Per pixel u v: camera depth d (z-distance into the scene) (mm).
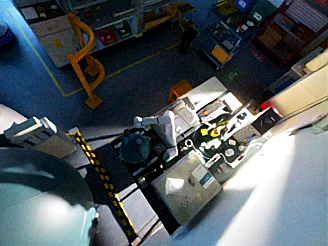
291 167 1261
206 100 2296
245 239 925
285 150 1606
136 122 1519
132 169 1815
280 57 3834
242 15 2978
